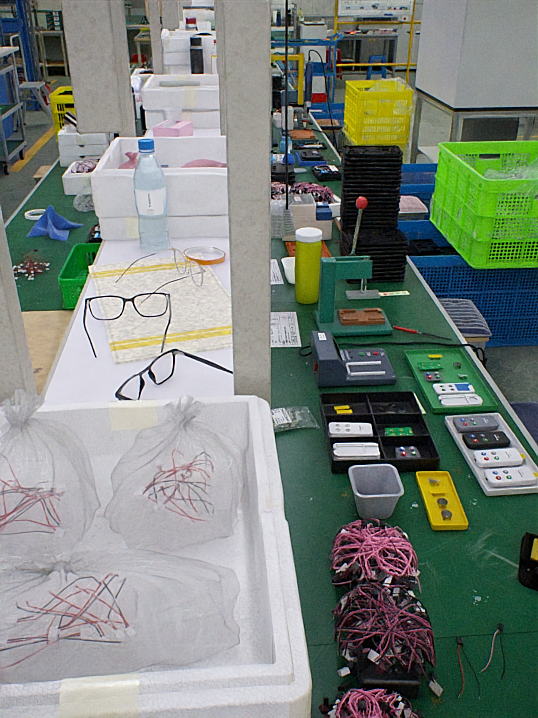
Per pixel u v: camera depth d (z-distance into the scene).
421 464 1.357
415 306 2.039
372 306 2.040
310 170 3.413
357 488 1.289
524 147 3.395
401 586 1.024
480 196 2.848
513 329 3.330
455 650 1.012
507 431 1.478
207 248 1.439
